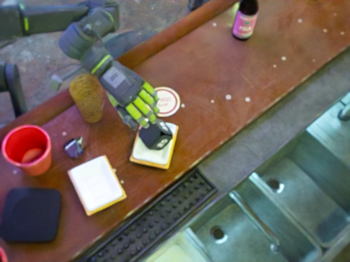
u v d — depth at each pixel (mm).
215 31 1362
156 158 1116
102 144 1150
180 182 1124
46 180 1093
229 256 1544
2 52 2591
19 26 1104
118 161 1130
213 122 1203
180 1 2875
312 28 1392
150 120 997
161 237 1053
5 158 1115
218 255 1543
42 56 2594
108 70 969
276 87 1273
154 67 1281
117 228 1071
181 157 1146
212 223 1598
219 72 1286
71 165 1116
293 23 1398
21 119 1146
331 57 1340
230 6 1414
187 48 1323
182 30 1334
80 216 1054
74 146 1108
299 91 1301
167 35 1314
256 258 1546
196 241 1313
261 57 1323
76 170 1060
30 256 1002
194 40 1339
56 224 1012
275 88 1271
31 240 990
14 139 1061
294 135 1208
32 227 1003
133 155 1101
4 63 1665
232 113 1221
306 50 1347
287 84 1280
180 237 1361
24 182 1087
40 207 1026
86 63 960
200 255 1301
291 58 1328
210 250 1550
